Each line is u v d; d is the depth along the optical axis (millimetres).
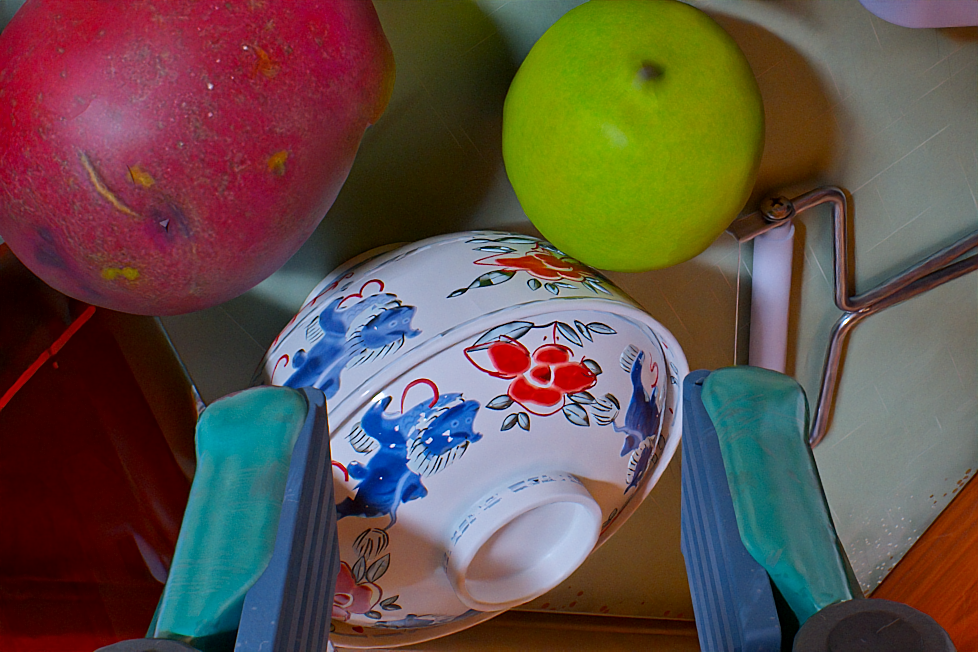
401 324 456
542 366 465
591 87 458
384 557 468
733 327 630
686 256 483
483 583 488
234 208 384
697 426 209
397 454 454
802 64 565
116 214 378
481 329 453
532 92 466
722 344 633
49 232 385
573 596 682
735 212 480
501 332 461
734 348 638
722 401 209
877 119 601
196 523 192
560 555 495
